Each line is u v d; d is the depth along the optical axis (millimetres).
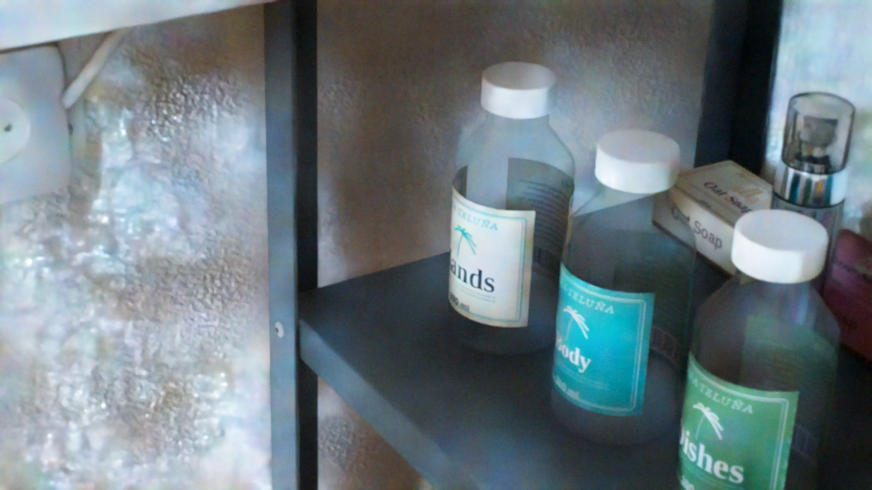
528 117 871
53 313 940
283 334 972
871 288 941
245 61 940
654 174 793
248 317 1018
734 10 1087
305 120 938
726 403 746
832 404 897
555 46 1061
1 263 909
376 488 1140
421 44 1002
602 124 1112
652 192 798
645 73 1114
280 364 988
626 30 1088
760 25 1086
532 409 884
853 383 916
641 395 838
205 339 1007
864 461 851
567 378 849
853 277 952
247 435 1057
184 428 1027
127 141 920
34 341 941
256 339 1028
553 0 1044
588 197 1134
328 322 956
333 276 1041
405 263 1069
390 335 946
